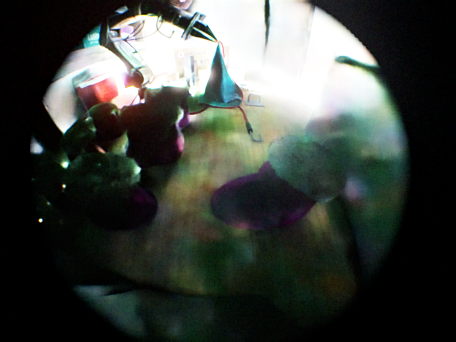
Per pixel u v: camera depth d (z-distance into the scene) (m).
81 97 0.481
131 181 0.102
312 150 0.108
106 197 0.083
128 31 0.528
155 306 0.059
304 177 0.083
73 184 0.074
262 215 0.135
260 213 0.133
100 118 0.234
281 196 0.109
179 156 0.234
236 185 0.155
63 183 0.072
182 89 0.243
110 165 0.098
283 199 0.107
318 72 0.431
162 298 0.079
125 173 0.102
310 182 0.083
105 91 0.578
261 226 0.135
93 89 0.478
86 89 0.454
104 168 0.103
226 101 0.406
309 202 0.110
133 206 0.122
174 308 0.063
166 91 0.227
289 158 0.090
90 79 0.418
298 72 0.564
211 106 0.393
